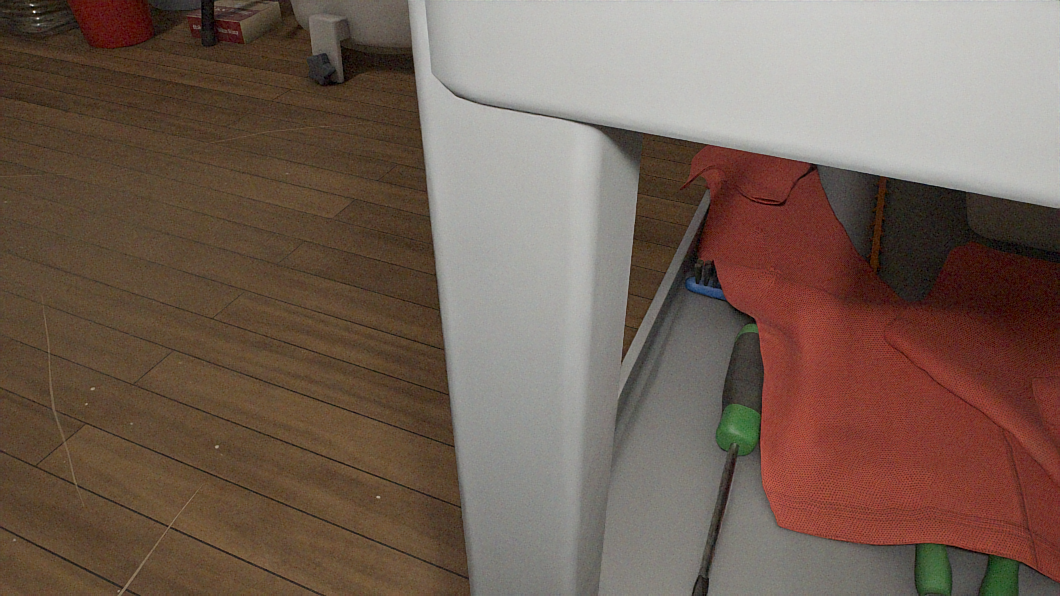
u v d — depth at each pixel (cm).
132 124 122.2
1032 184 11.8
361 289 86.7
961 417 47.6
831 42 11.8
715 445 47.8
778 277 56.8
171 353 78.0
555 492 22.4
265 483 64.7
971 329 51.9
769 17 11.9
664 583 40.1
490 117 15.5
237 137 118.0
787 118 12.7
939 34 11.1
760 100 12.7
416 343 79.3
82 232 96.4
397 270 89.7
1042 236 64.3
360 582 57.3
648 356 53.9
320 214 99.9
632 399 50.8
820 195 71.7
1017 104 11.2
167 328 81.2
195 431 69.4
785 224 67.4
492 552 26.1
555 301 17.8
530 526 24.1
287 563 58.6
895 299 57.5
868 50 11.6
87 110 126.7
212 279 88.3
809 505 43.8
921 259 64.2
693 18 12.4
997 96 11.3
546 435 21.0
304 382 74.6
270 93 132.2
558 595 26.1
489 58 14.4
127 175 108.5
